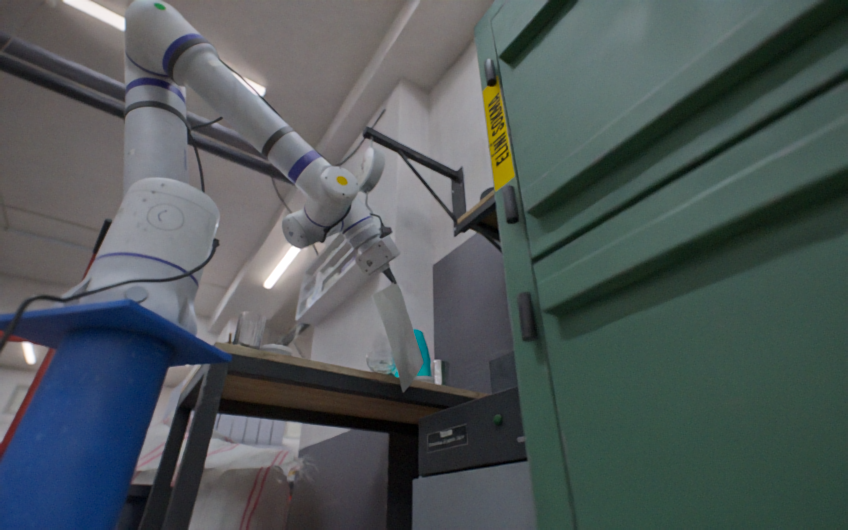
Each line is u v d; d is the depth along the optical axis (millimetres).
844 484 317
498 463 857
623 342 489
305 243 1131
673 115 502
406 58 2673
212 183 3972
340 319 2390
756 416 368
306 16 2689
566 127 679
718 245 435
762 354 377
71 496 524
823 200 375
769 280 389
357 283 2245
